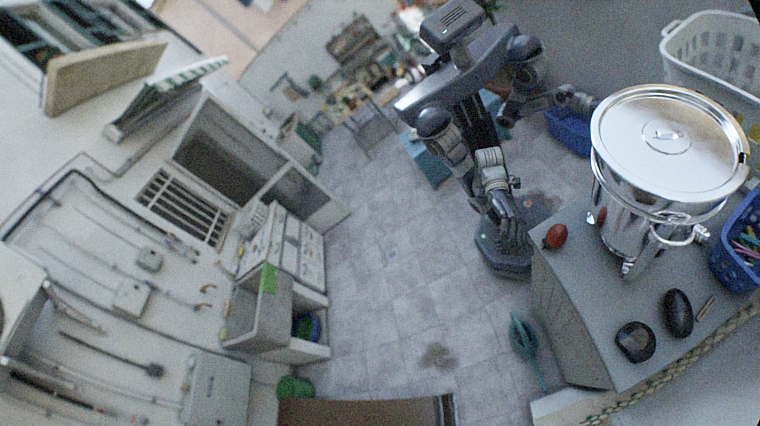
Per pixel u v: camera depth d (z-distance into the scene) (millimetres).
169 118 2433
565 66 1046
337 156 4052
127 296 1215
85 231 1200
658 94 139
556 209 1136
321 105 5023
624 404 242
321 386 1763
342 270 2412
